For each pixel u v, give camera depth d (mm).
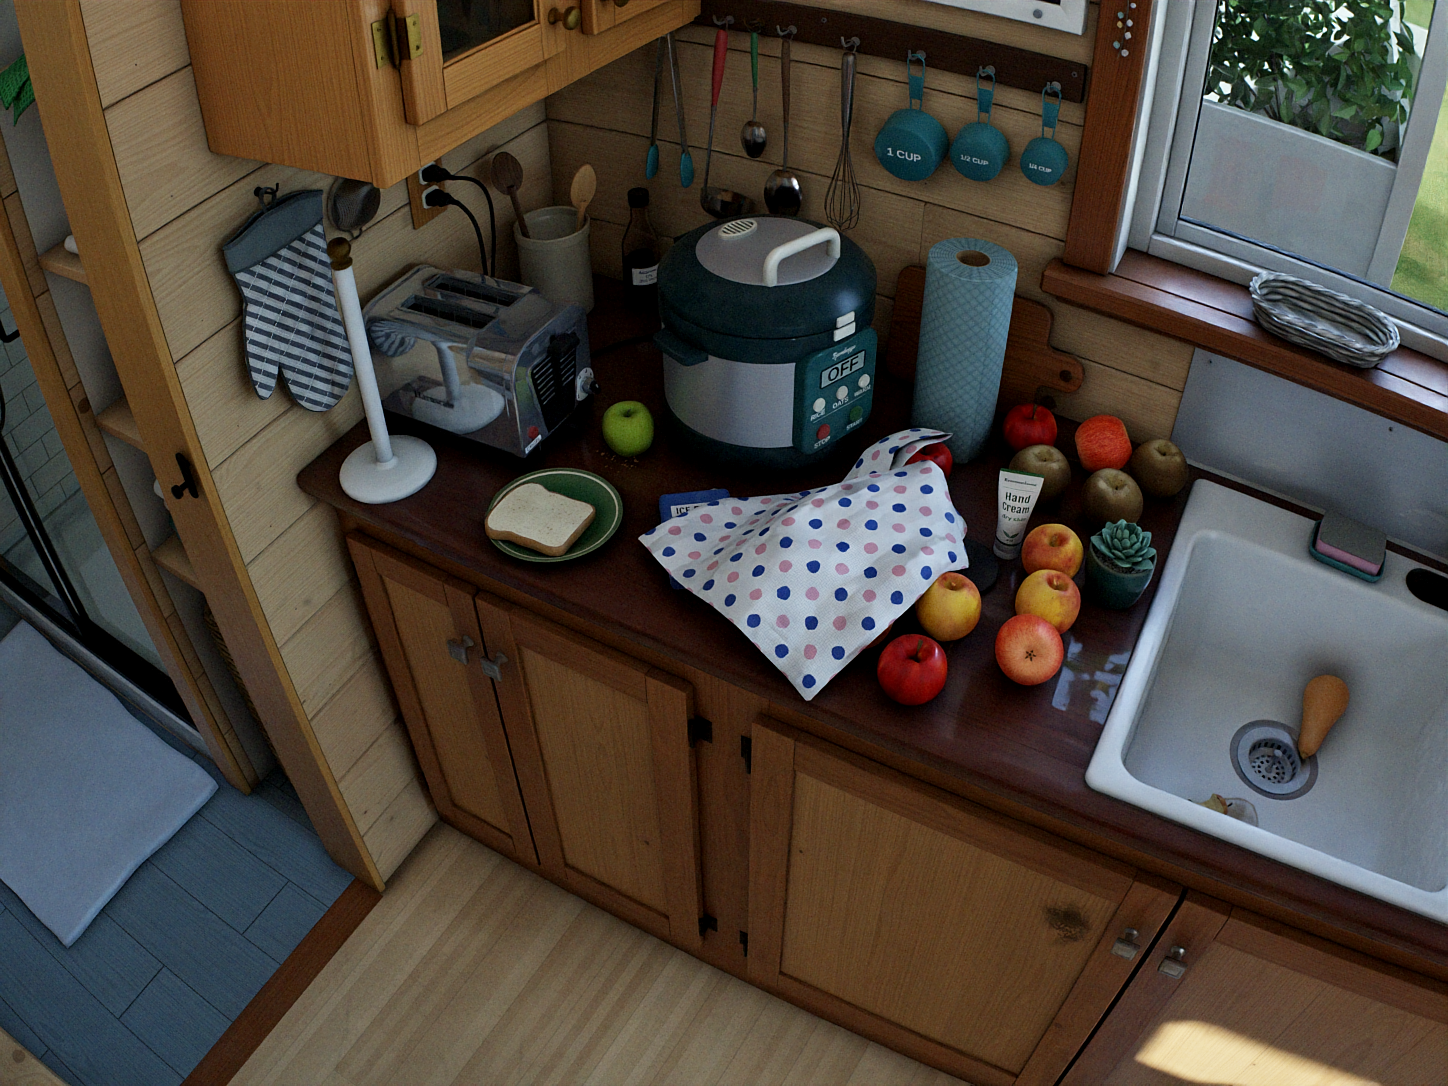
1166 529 1410
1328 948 1095
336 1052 1793
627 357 1680
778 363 1339
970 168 1365
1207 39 1243
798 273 1336
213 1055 1759
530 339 1390
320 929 1967
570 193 1647
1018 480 1305
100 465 1599
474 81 1072
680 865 1689
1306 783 1343
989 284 1309
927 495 1300
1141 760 1373
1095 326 1464
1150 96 1267
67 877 1991
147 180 1093
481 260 1700
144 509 1713
